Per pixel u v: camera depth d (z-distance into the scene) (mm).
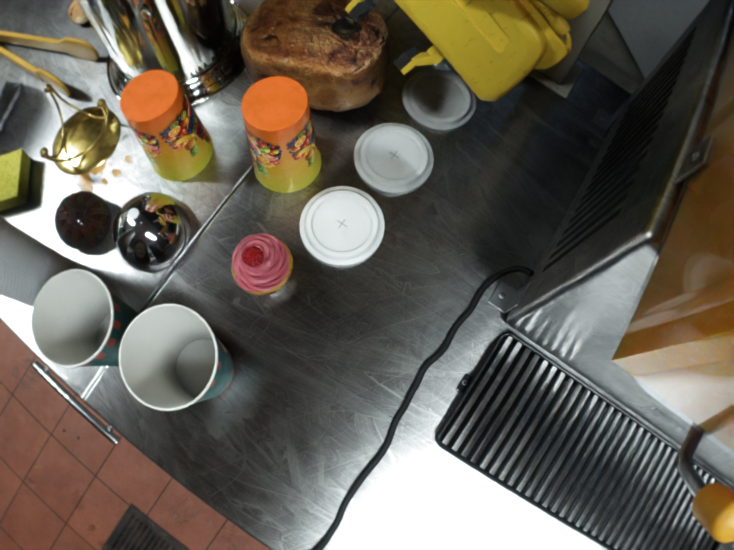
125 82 577
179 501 1333
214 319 541
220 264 555
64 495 1308
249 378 529
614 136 540
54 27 628
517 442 522
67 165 570
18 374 1382
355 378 534
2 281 397
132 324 412
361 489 508
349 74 511
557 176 601
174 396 470
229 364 492
